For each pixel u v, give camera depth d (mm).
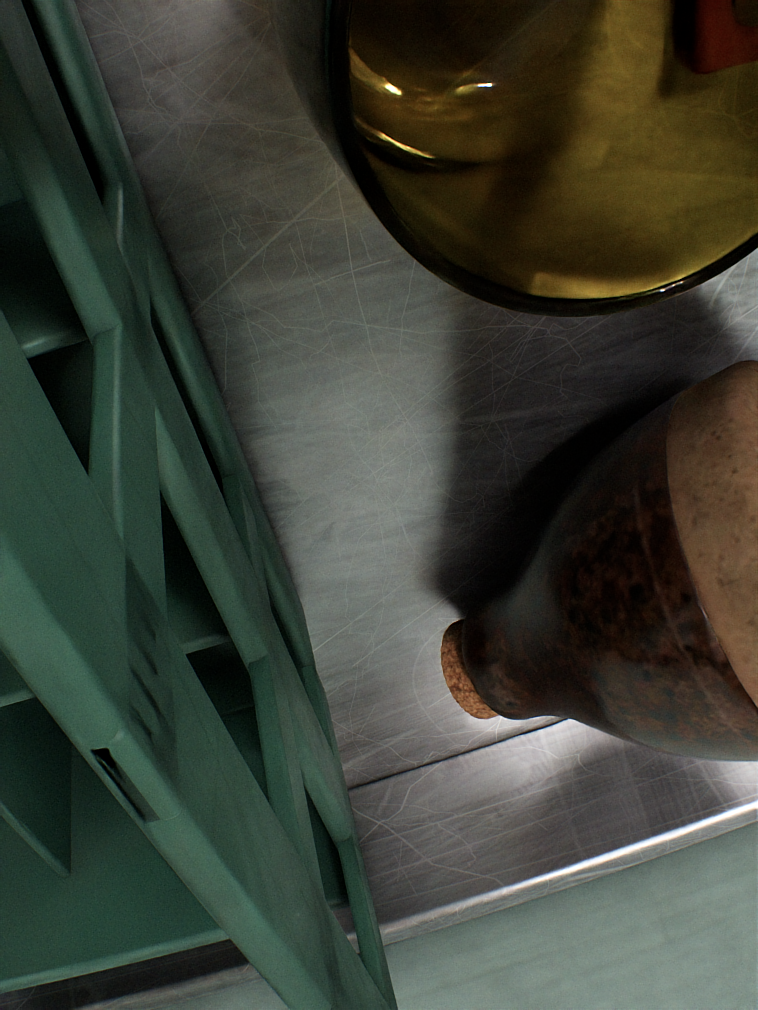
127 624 82
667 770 324
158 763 78
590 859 308
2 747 217
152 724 80
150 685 83
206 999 321
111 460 99
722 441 198
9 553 59
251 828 107
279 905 108
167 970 315
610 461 228
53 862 226
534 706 263
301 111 189
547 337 238
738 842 315
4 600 60
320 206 204
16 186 182
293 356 227
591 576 218
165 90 181
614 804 320
